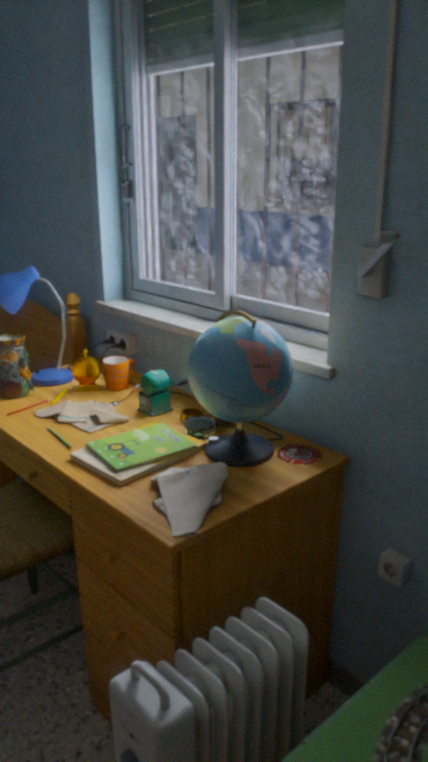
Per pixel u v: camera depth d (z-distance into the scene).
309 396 1.601
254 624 1.194
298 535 1.477
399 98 1.232
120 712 0.999
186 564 1.231
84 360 1.930
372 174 1.319
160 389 1.759
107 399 1.894
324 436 1.593
